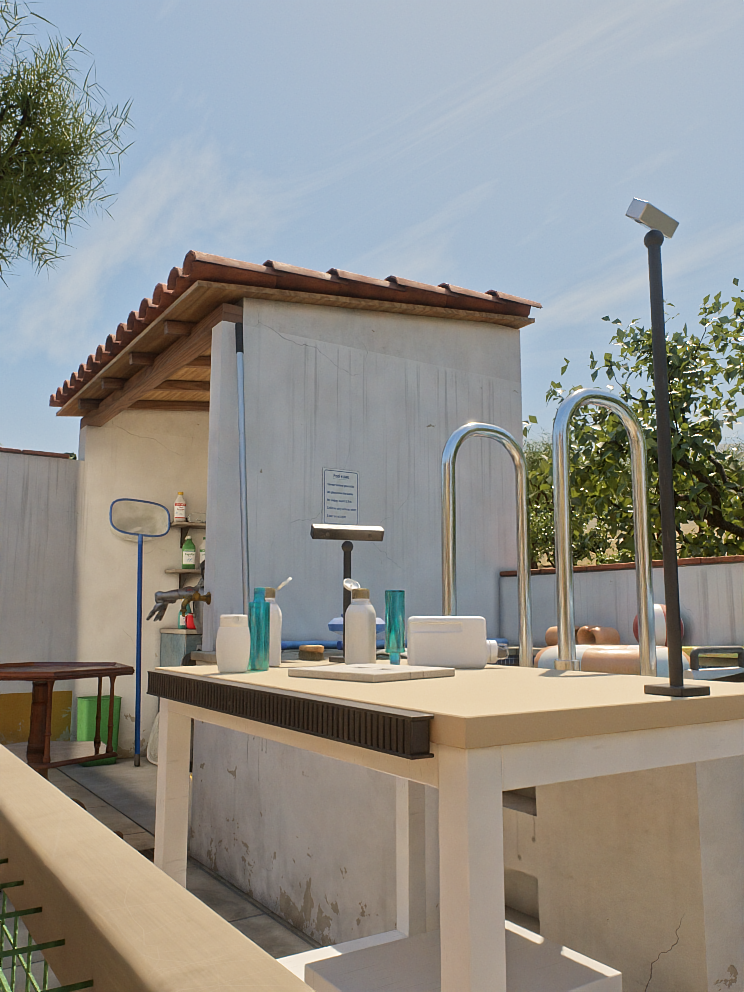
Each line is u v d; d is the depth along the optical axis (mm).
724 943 1384
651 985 1438
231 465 3586
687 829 1403
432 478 4184
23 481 5374
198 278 3609
